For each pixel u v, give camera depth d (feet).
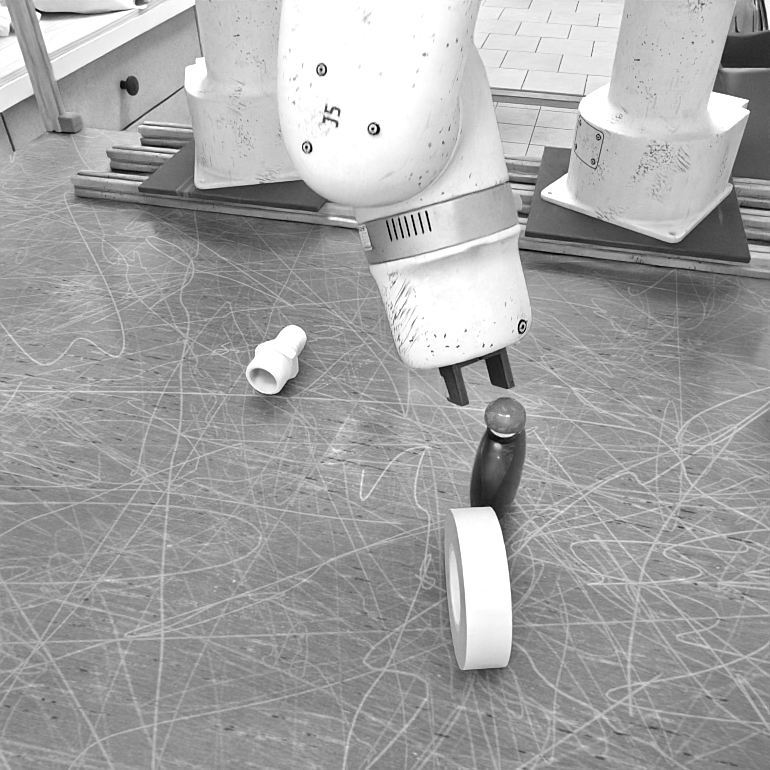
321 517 1.344
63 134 2.734
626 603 1.200
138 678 1.111
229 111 2.053
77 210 2.268
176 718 1.064
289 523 1.334
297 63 0.892
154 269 1.999
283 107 0.935
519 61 12.461
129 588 1.233
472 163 1.048
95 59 3.927
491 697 1.083
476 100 1.036
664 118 1.837
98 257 2.052
